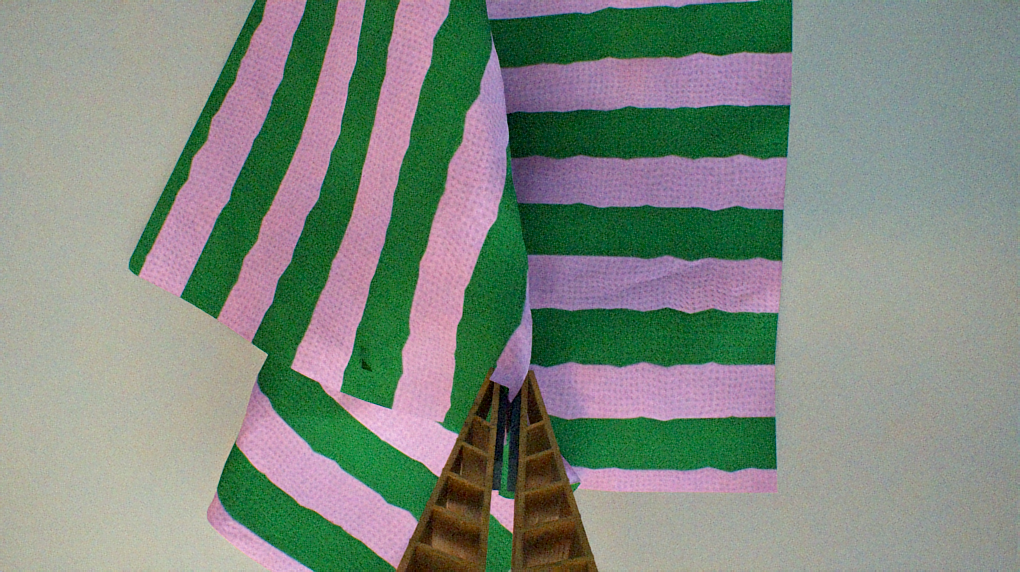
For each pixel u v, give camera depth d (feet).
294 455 0.723
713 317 0.708
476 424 0.574
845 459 0.719
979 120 0.721
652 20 0.745
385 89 0.659
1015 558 0.704
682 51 0.741
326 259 0.712
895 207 0.724
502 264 0.616
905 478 0.714
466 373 0.658
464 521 0.482
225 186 0.770
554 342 0.685
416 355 0.675
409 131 0.641
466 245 0.617
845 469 0.719
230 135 0.772
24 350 0.785
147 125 0.784
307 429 0.723
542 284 0.692
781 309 0.729
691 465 0.713
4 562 0.778
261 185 0.760
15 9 0.799
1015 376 0.710
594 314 0.692
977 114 0.721
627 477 0.709
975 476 0.710
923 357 0.717
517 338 0.604
